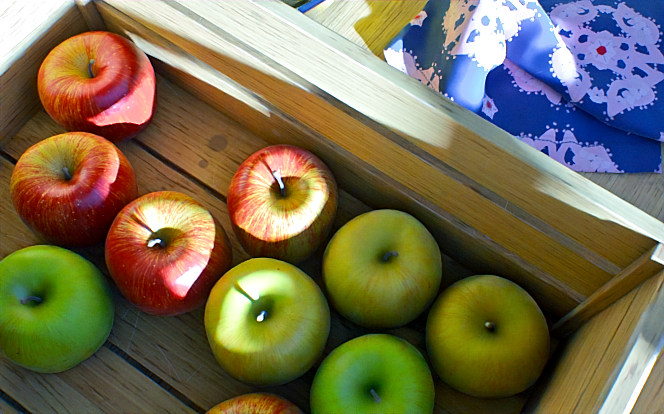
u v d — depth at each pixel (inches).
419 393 15.35
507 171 13.62
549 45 20.43
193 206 17.02
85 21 19.80
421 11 21.99
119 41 18.56
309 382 17.58
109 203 17.22
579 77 20.21
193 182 19.85
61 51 18.35
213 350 16.23
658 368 18.31
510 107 20.77
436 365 16.70
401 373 15.44
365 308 16.50
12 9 17.26
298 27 13.94
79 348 16.24
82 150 17.31
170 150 19.85
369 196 18.76
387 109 14.42
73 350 16.14
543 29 20.40
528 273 16.79
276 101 17.35
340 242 16.69
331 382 15.45
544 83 20.55
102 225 17.44
